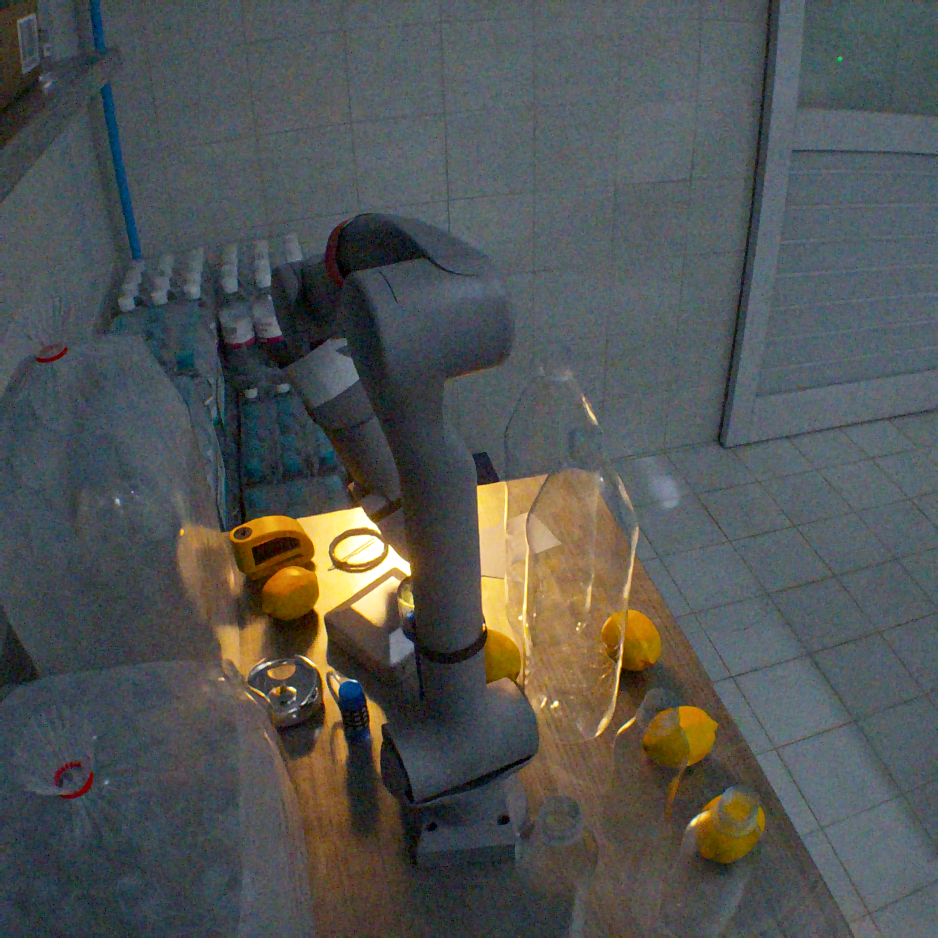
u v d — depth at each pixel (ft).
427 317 1.291
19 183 3.408
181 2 4.741
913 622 6.208
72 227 4.397
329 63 5.285
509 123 5.875
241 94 5.250
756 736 5.464
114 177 5.329
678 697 2.582
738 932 1.940
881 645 6.042
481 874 2.122
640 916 2.002
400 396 1.351
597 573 3.046
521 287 6.724
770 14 5.756
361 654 2.679
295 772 2.390
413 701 2.602
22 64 1.461
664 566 6.855
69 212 4.345
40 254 3.711
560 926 1.992
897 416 8.595
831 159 6.531
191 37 4.910
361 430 2.243
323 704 2.595
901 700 5.606
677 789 2.312
